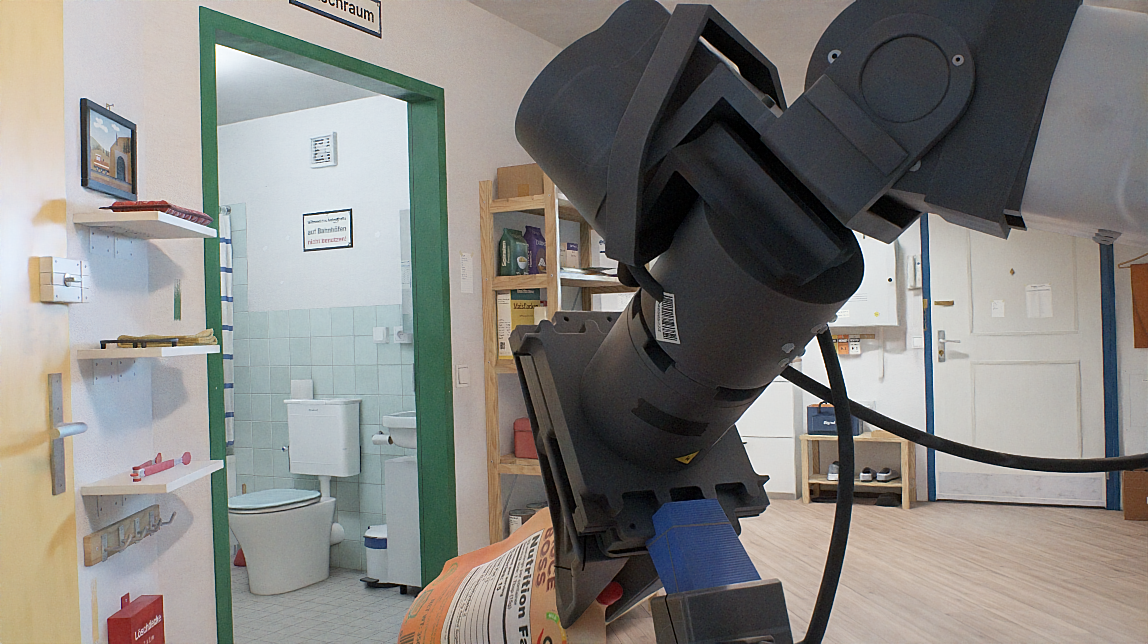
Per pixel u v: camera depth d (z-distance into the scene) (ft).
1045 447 19.365
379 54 9.865
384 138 15.621
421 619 1.724
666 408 1.070
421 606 1.764
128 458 6.879
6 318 5.142
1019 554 15.586
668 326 1.009
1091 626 11.813
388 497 14.346
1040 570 14.547
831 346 1.058
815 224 0.938
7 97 5.199
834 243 0.930
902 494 19.723
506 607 1.491
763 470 21.415
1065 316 19.157
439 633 1.628
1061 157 0.792
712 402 1.050
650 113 0.960
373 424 15.801
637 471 1.151
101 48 6.596
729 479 1.196
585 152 1.016
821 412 20.693
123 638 6.417
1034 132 0.801
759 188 0.964
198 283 7.772
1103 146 0.780
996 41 0.807
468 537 11.051
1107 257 18.770
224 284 17.077
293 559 14.776
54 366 5.666
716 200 0.946
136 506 6.989
